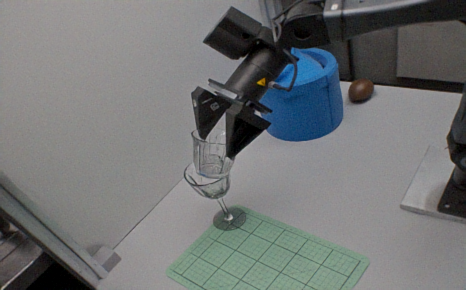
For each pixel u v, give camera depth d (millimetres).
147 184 917
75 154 743
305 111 950
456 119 696
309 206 859
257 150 1033
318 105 946
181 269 802
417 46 1929
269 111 657
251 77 644
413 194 807
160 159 930
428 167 852
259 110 664
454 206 755
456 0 510
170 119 922
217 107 718
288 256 773
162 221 915
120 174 844
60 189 737
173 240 866
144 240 883
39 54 641
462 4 512
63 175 734
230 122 622
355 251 755
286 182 926
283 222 841
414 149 921
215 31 620
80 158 754
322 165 943
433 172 839
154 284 792
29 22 616
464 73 1916
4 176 604
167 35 847
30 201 649
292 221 838
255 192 922
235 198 921
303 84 894
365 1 563
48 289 1199
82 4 677
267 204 888
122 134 820
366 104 1083
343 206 840
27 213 660
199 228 876
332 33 580
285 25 588
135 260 846
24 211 655
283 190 909
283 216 853
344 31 574
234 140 656
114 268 842
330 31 578
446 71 1953
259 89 652
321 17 566
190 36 903
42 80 656
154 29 815
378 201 831
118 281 815
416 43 1920
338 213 829
